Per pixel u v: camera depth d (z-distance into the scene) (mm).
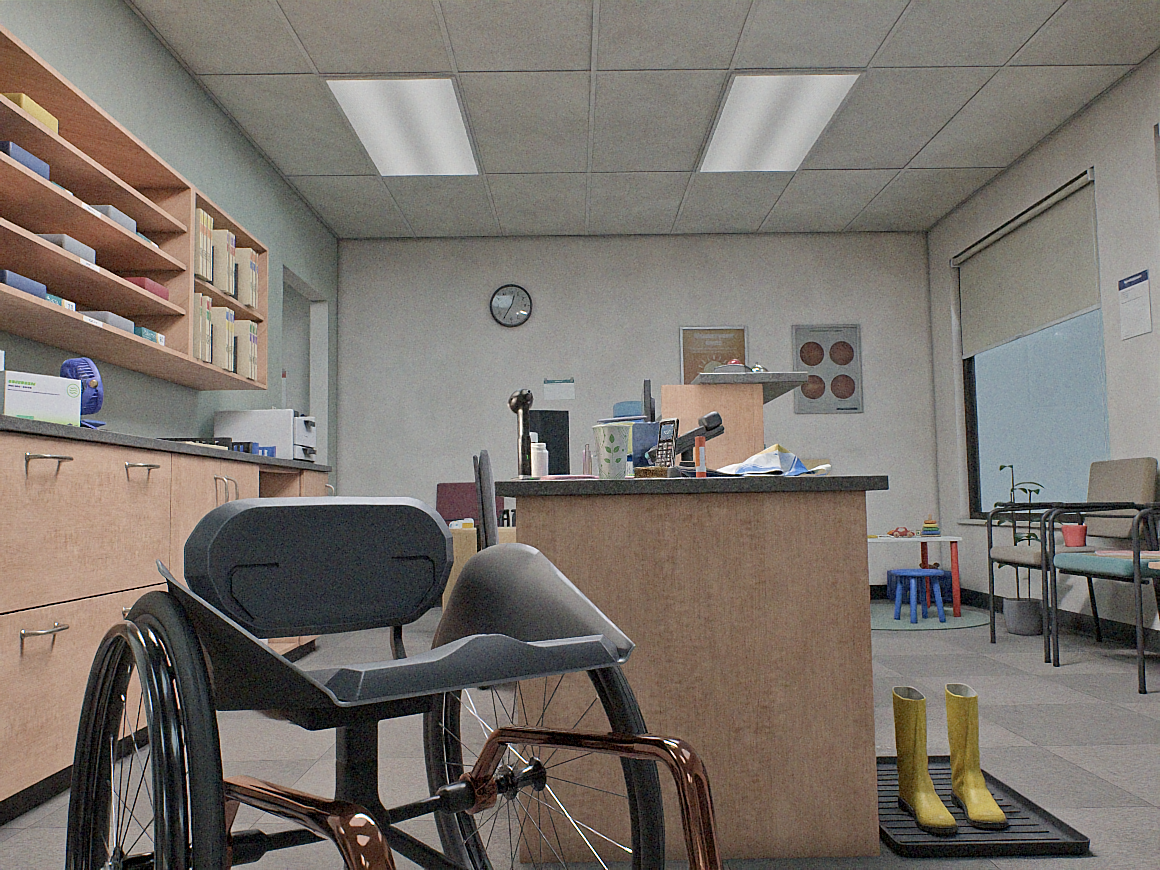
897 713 1993
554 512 1786
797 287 6400
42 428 2038
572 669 929
